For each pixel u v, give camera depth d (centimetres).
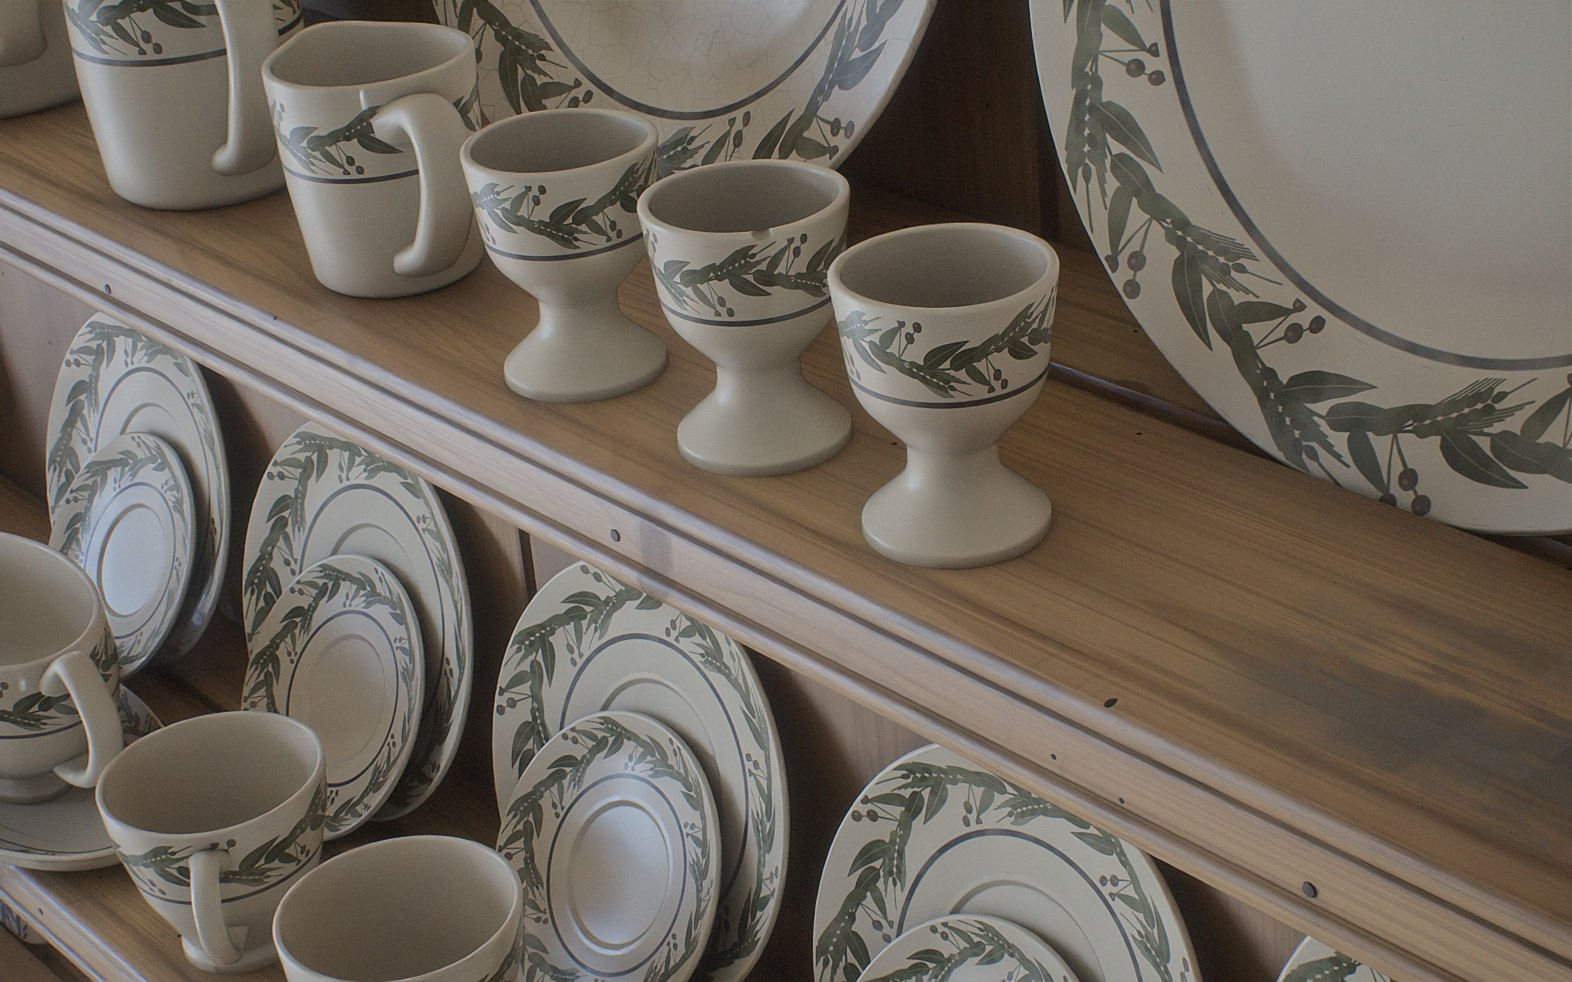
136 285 76.9
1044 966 80.9
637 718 94.7
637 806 95.1
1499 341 55.2
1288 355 58.7
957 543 55.0
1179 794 49.0
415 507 104.3
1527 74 54.4
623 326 65.1
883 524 56.0
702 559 58.8
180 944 100.5
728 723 91.4
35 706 103.3
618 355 64.5
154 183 77.9
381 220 69.5
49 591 113.3
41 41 86.0
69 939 104.2
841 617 55.4
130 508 121.2
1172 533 55.8
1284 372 58.7
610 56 76.6
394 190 69.1
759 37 72.0
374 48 73.0
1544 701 48.8
